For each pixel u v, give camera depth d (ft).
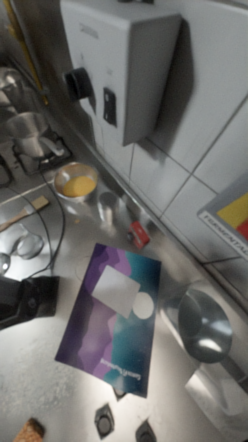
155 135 0.806
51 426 0.891
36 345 1.072
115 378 0.958
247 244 0.426
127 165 1.252
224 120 0.508
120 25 0.409
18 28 1.516
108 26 0.441
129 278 1.269
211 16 0.408
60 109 2.011
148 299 1.198
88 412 0.921
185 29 0.473
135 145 1.006
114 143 1.247
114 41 0.450
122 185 1.445
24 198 1.671
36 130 1.962
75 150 2.078
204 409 0.919
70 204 1.644
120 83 0.517
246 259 0.454
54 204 1.644
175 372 1.004
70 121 1.911
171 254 1.296
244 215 0.382
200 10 0.420
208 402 0.930
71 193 1.636
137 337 1.085
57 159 1.963
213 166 0.625
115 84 0.541
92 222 1.534
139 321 1.130
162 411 0.921
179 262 1.244
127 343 1.065
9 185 1.750
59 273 1.297
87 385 0.976
